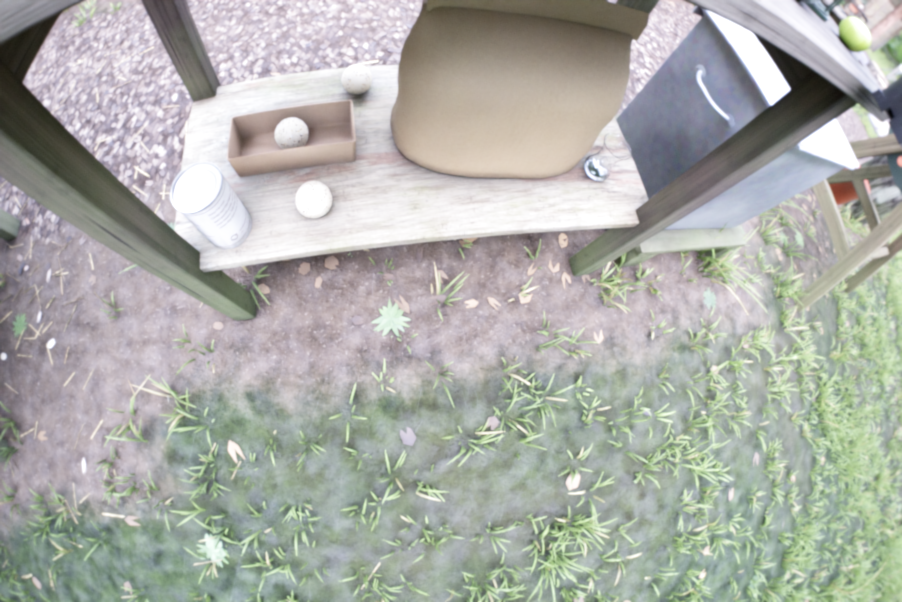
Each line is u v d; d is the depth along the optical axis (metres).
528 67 0.377
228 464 0.672
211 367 0.711
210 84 0.520
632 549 0.750
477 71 0.377
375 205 0.545
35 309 0.648
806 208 1.196
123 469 0.621
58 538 0.534
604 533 0.751
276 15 0.955
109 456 0.620
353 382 0.753
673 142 0.665
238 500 0.658
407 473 0.727
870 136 1.898
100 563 0.548
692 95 0.576
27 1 0.061
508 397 0.793
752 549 0.792
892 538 0.885
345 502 0.694
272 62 0.904
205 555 0.613
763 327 0.971
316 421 0.723
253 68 0.891
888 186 1.005
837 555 0.811
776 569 0.787
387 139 0.575
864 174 0.929
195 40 0.434
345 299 0.788
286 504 0.667
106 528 0.576
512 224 0.572
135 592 0.550
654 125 0.707
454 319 0.814
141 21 0.891
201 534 0.624
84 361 0.654
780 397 0.925
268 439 0.699
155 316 0.711
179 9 0.362
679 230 0.832
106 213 0.263
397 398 0.759
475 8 0.340
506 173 0.560
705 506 0.767
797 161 0.478
